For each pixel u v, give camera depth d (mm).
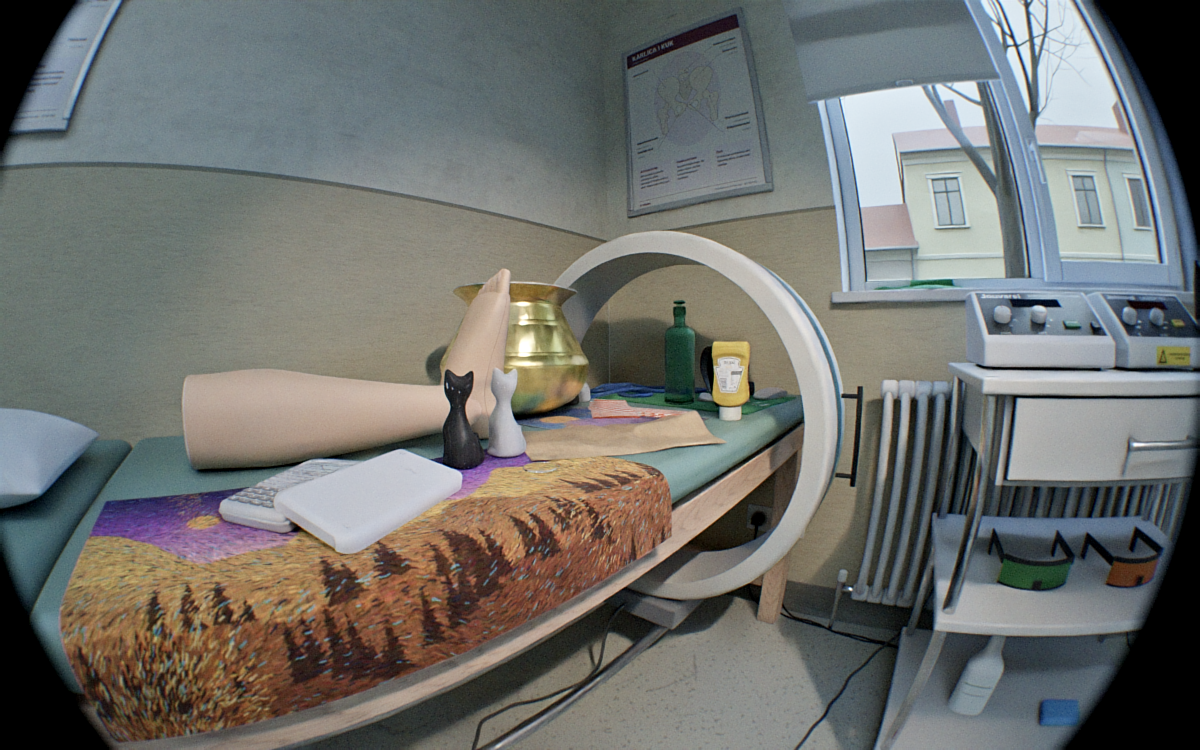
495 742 517
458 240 1112
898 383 869
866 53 876
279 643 165
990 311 514
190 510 251
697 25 1250
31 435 150
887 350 957
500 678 869
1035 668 368
